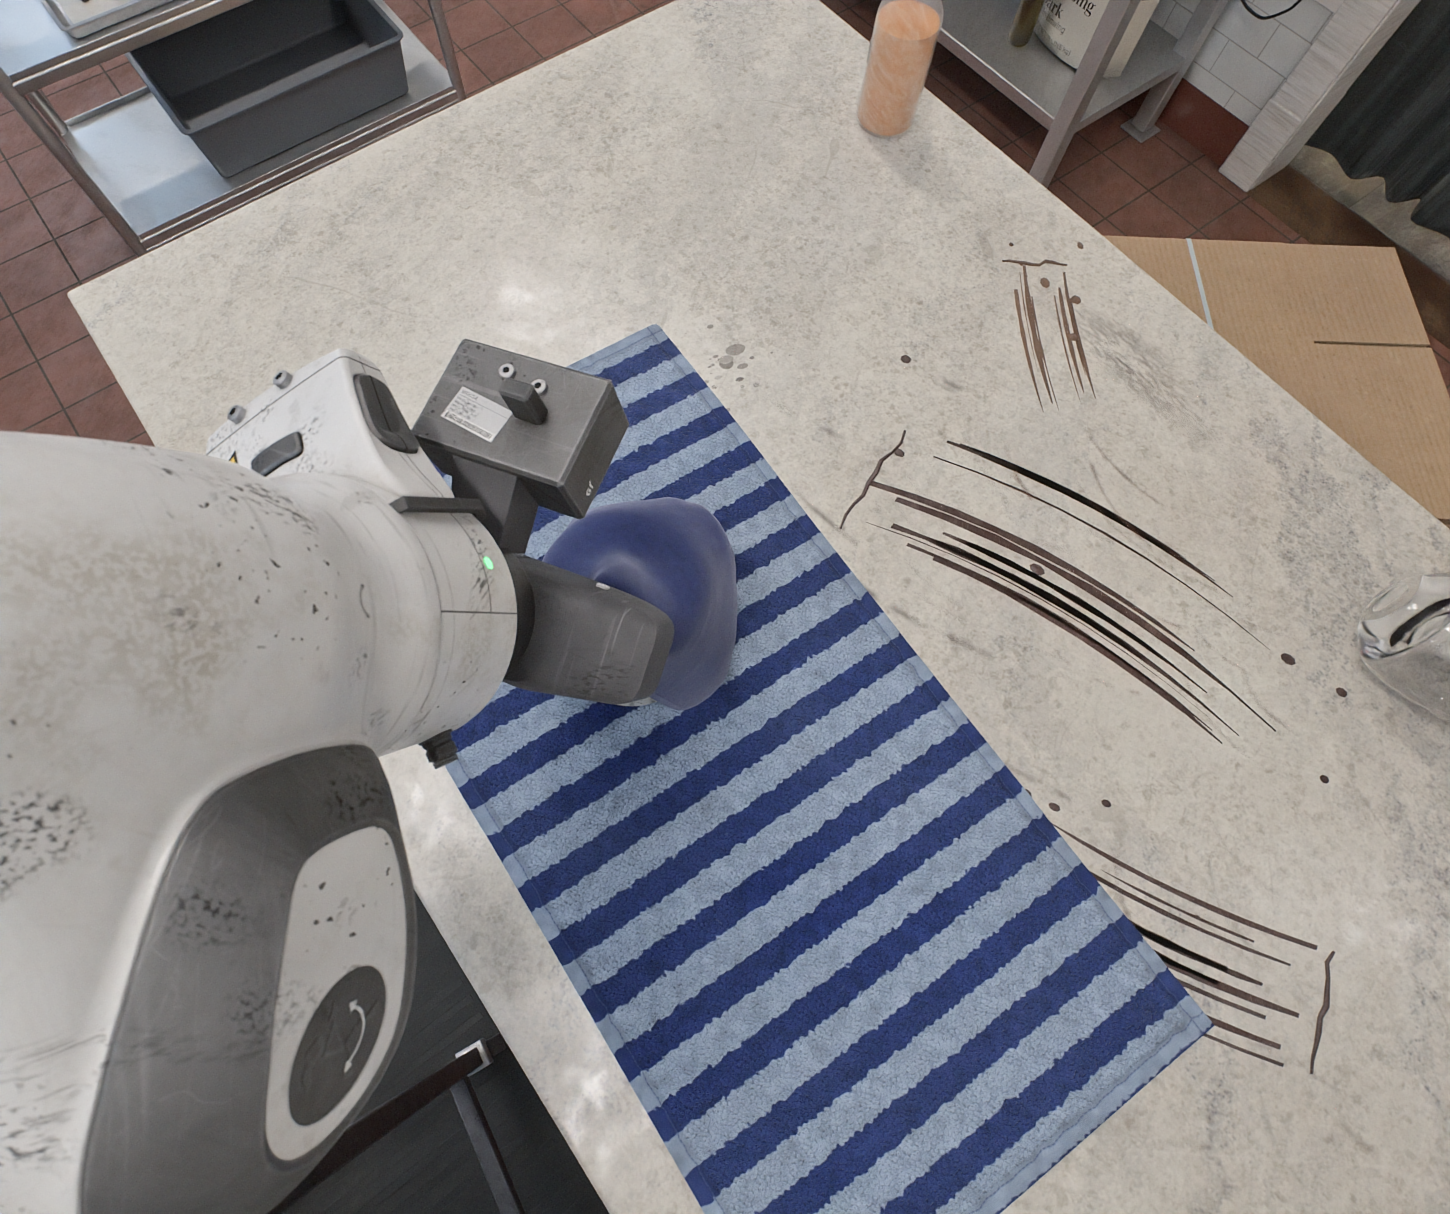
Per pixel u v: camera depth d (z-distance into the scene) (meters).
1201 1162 0.468
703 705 0.557
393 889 0.197
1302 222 1.911
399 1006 0.204
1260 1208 0.460
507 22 2.135
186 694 0.152
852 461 0.632
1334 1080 0.483
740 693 0.560
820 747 0.547
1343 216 1.919
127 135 1.715
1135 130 2.010
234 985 0.155
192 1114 0.152
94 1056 0.147
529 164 0.740
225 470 0.185
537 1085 0.478
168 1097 0.150
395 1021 0.203
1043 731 0.557
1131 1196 0.461
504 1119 1.237
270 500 0.187
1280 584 0.599
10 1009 0.137
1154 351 0.673
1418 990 0.502
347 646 0.195
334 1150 0.695
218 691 0.159
